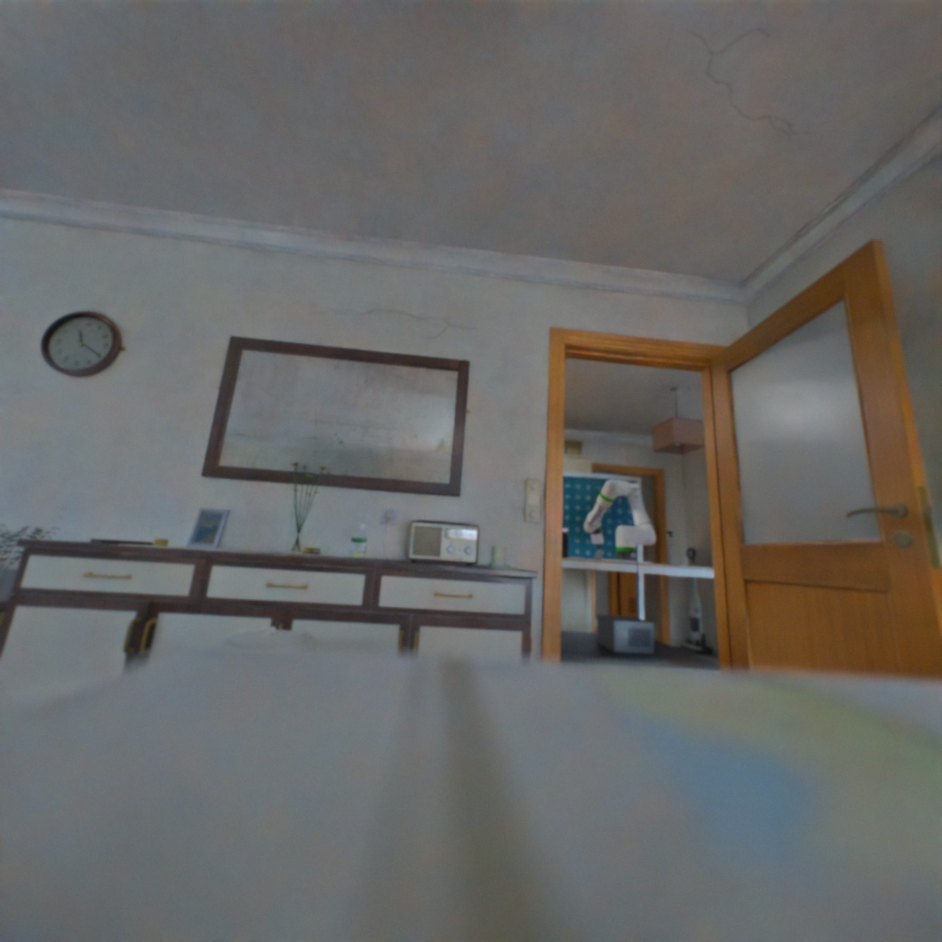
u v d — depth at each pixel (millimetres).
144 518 1867
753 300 2356
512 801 180
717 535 2170
